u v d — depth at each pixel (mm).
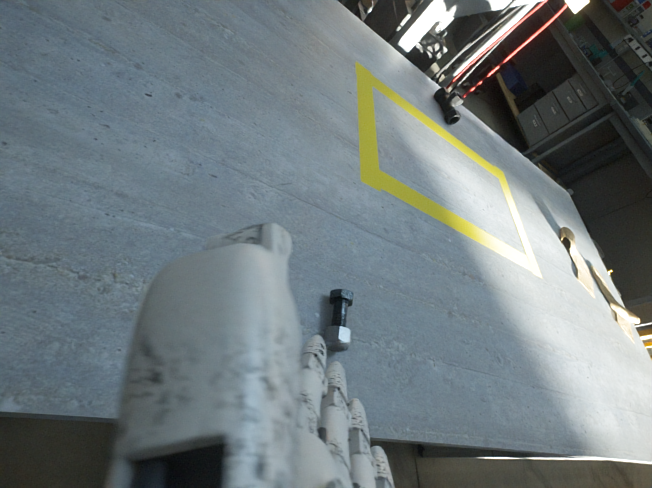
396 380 334
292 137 407
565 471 1688
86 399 193
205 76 365
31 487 655
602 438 527
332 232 375
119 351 212
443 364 386
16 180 221
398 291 397
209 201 299
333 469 81
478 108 3724
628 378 703
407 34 819
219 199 306
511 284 581
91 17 312
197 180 301
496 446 377
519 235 705
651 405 710
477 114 3598
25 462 664
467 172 692
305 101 458
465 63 1161
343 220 395
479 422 379
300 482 70
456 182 637
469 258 535
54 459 688
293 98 444
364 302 356
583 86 3135
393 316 373
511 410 423
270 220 330
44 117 248
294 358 51
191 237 274
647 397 717
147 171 277
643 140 2592
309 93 473
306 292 317
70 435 716
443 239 513
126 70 309
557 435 458
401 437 308
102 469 721
